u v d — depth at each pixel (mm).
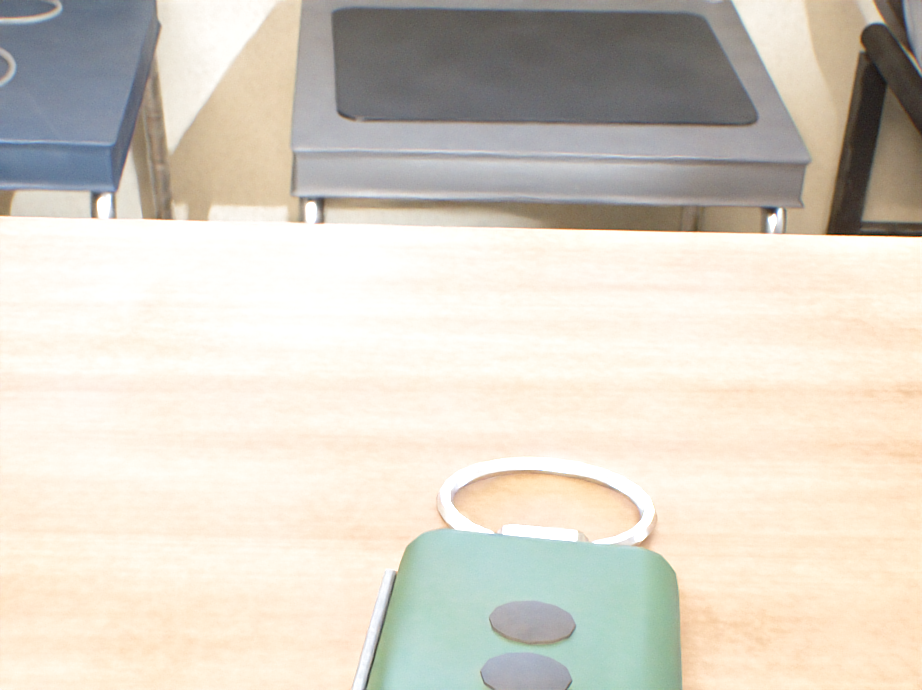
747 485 257
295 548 241
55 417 266
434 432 266
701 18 1817
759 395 278
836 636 229
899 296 307
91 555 238
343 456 260
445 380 279
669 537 246
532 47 1732
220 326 290
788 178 1550
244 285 302
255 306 296
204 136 2053
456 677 192
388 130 1562
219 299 298
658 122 1591
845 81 2033
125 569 236
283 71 2012
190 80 2016
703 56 1728
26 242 313
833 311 302
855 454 265
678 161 1541
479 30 1766
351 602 231
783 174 1548
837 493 256
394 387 276
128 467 255
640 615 206
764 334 295
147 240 315
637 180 1548
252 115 2040
